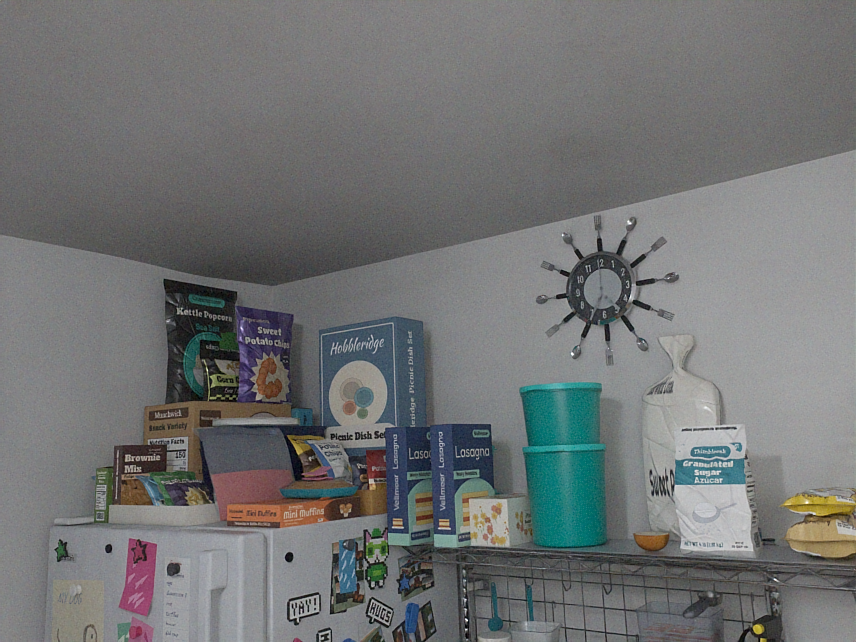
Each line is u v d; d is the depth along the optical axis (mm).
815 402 1625
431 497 1867
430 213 1956
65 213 1832
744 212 1760
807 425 1629
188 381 2265
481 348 2153
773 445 1664
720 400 1742
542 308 2049
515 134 1482
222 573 1490
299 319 2618
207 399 2237
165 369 2322
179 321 2288
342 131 1432
